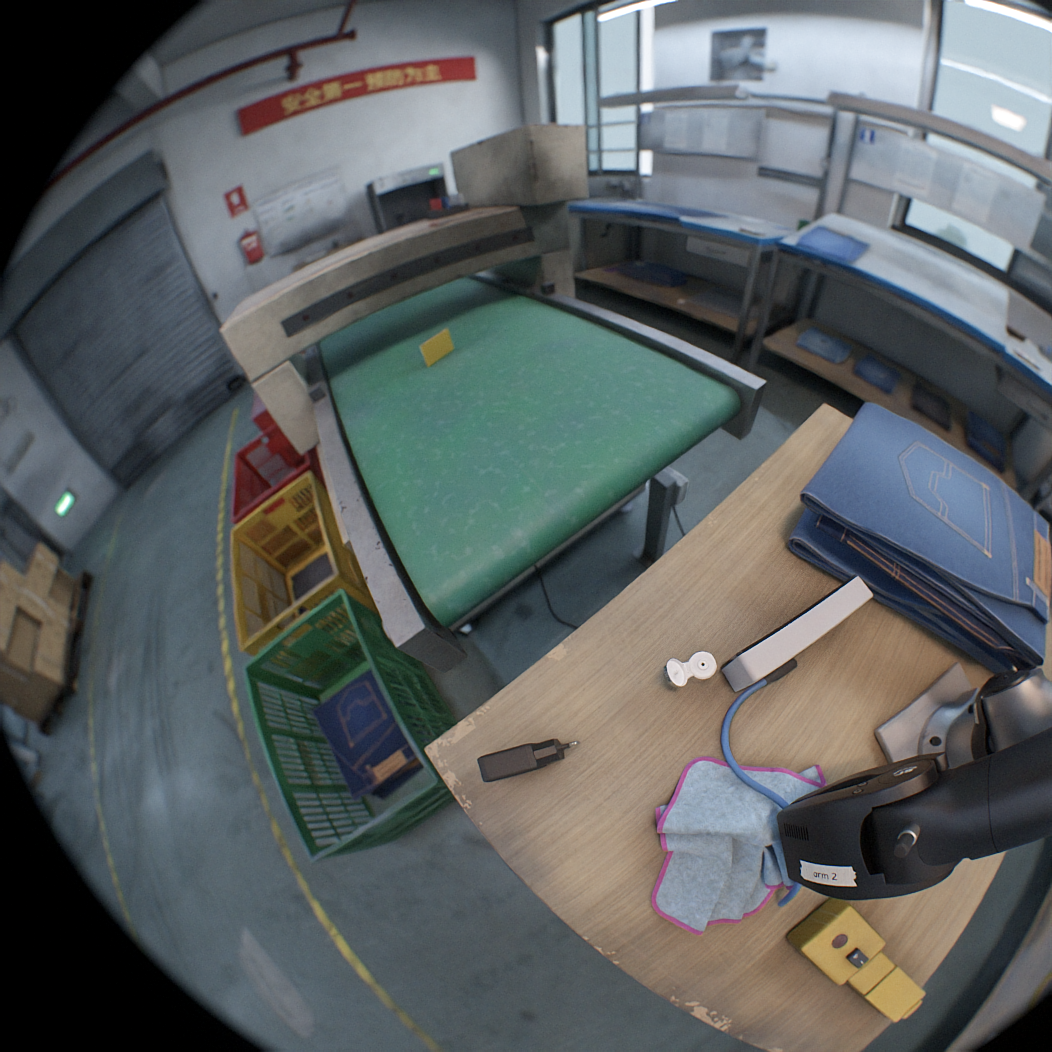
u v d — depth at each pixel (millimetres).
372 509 464
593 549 1274
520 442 529
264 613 853
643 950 156
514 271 990
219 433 1914
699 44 1192
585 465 497
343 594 767
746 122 1493
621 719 297
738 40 1117
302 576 1073
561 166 634
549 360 683
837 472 366
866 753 256
